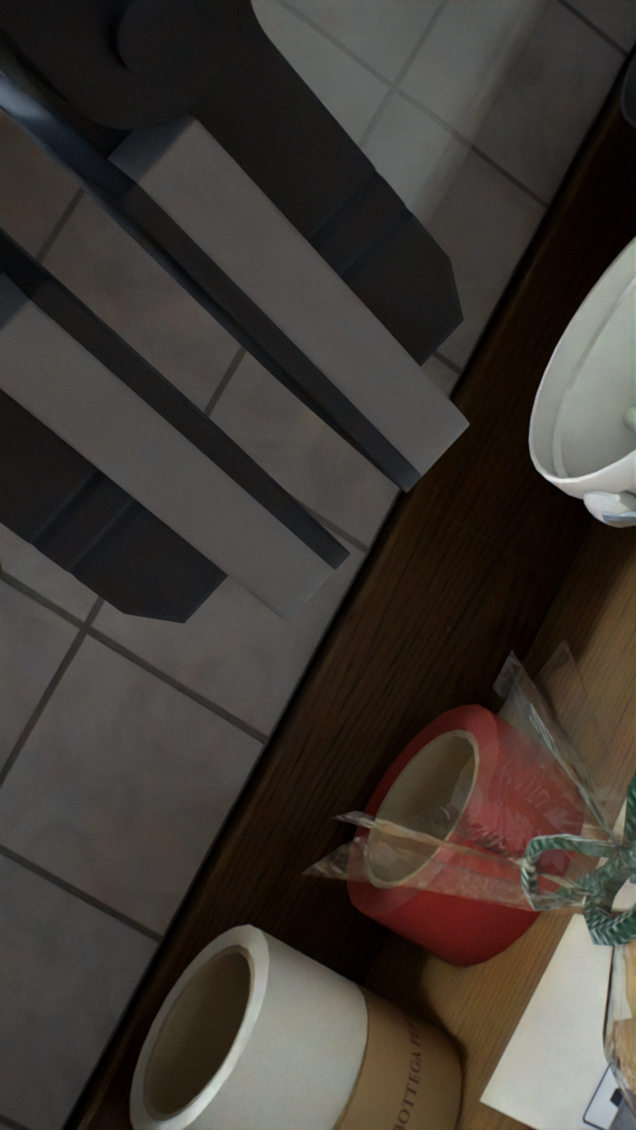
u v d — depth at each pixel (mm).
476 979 757
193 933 802
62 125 112
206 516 121
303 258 114
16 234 797
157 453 116
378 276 124
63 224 806
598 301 745
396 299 126
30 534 119
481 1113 699
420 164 883
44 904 785
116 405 113
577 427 730
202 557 129
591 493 659
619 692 790
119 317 815
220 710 824
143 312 820
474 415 875
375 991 823
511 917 743
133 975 800
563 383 740
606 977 676
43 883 785
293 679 840
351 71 870
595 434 734
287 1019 686
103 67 99
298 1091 682
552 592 888
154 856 807
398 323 127
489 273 895
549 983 705
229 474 120
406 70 883
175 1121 687
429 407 127
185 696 818
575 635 852
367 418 125
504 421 882
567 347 743
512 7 911
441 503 865
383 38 879
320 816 830
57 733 792
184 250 109
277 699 836
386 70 878
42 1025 781
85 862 794
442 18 893
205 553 123
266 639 835
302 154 115
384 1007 729
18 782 784
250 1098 676
